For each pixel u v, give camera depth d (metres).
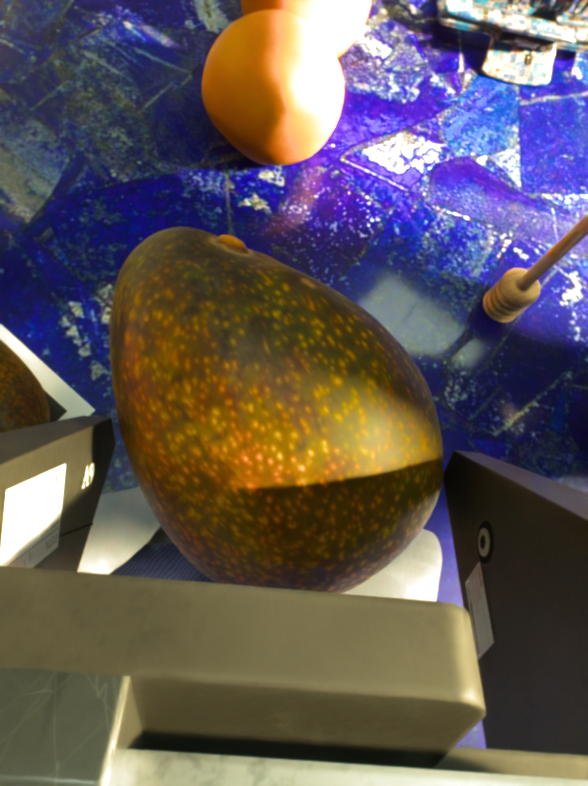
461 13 0.362
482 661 0.119
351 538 0.128
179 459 0.122
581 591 0.087
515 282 0.313
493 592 0.117
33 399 0.234
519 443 0.318
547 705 0.093
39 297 0.308
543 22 0.367
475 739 0.277
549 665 0.093
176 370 0.120
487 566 0.121
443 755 0.052
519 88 0.382
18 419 0.224
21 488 0.092
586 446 0.322
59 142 0.333
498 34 0.372
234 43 0.288
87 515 0.132
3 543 0.087
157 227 0.327
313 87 0.290
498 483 0.120
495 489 0.121
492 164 0.364
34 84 0.341
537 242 0.353
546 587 0.097
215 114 0.303
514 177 0.363
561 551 0.093
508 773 0.062
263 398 0.118
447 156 0.362
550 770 0.062
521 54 0.374
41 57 0.347
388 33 0.381
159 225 0.327
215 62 0.293
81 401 0.296
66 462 0.114
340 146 0.354
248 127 0.297
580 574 0.087
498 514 0.118
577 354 0.336
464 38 0.388
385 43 0.379
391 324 0.328
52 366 0.300
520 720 0.101
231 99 0.292
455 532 0.142
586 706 0.083
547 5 0.389
